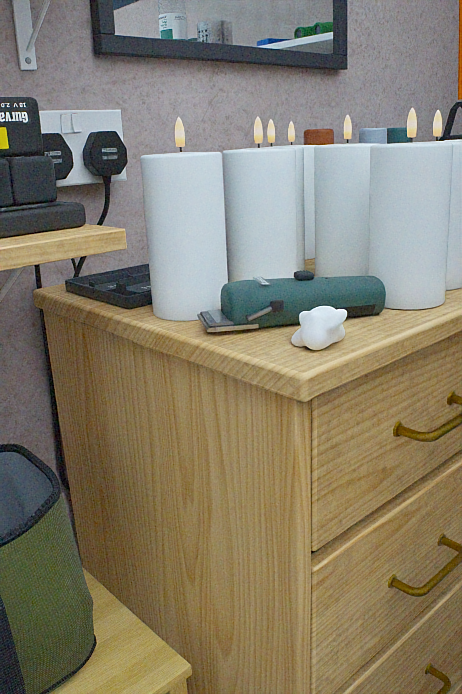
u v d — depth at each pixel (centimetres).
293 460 47.4
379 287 55.2
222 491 55.7
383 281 58.0
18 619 52.4
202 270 56.2
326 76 103.3
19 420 78.3
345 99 107.7
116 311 62.0
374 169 56.1
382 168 55.0
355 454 52.5
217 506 56.9
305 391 43.5
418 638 70.2
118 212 81.9
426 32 120.0
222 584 59.7
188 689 71.4
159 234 55.5
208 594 62.2
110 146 73.1
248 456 51.5
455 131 134.5
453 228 62.0
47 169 55.6
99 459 73.4
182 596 66.5
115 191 80.9
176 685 60.4
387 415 54.7
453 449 65.5
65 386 75.5
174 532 64.2
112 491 72.9
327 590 54.2
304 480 48.5
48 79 71.6
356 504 54.3
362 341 49.6
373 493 56.0
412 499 61.6
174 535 64.4
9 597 51.8
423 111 124.6
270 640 56.0
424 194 54.1
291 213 62.4
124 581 77.1
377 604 61.3
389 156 54.2
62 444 83.4
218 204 55.8
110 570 79.5
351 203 67.0
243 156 59.5
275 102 96.7
